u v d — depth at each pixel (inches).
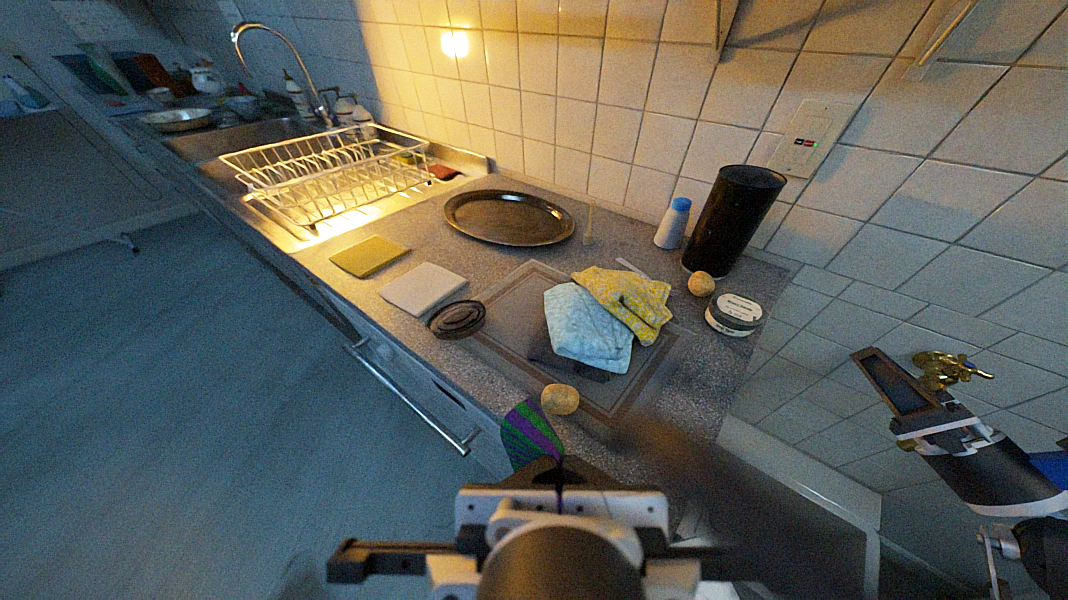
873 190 19.58
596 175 30.77
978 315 20.29
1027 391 21.12
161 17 76.19
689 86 21.93
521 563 3.48
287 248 27.44
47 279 77.00
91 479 45.22
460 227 28.49
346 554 4.71
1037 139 15.05
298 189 36.61
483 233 28.65
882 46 16.07
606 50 23.62
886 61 16.28
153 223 95.23
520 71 28.83
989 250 18.20
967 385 22.97
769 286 23.71
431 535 40.78
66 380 56.82
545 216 30.96
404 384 38.86
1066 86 13.81
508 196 33.52
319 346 62.79
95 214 86.55
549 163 33.29
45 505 42.87
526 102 30.44
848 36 16.52
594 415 16.13
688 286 22.81
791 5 17.02
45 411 52.56
